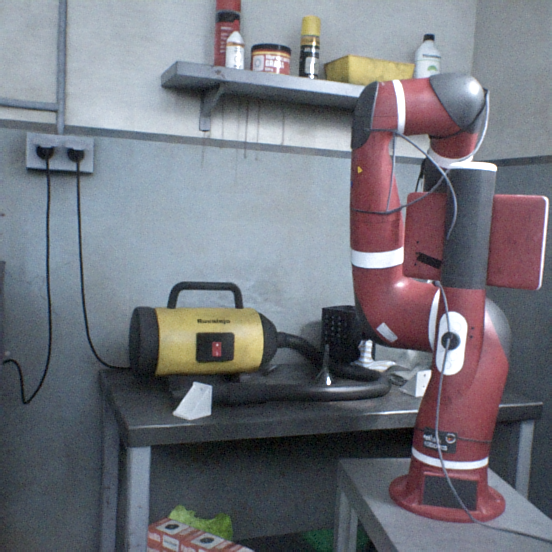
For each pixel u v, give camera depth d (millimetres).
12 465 1764
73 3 1698
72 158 1678
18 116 1681
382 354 2118
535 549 1105
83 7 1707
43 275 1741
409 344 1352
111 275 1801
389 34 2011
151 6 1765
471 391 1217
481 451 1226
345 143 1998
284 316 1988
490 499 1266
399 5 2012
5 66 1659
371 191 1299
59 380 1783
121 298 1817
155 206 1823
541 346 1821
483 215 1205
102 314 1804
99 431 1834
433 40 1930
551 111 1801
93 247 1777
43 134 1664
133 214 1805
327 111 1968
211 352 1616
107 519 1804
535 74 1859
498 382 1236
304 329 2015
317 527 2102
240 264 1924
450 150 1346
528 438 1720
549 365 1792
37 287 1739
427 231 1297
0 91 1661
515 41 1936
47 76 1695
